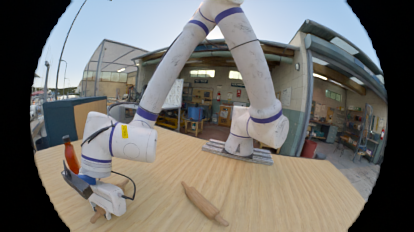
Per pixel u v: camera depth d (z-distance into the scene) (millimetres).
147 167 432
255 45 283
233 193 348
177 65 344
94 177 138
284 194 306
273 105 376
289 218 185
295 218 175
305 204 216
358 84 1173
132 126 240
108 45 1998
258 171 494
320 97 3191
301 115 1429
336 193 173
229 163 571
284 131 424
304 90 1351
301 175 406
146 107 325
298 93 1541
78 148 326
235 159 618
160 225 179
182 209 257
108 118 201
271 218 209
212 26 359
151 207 233
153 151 235
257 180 422
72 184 63
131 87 2075
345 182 192
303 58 1250
